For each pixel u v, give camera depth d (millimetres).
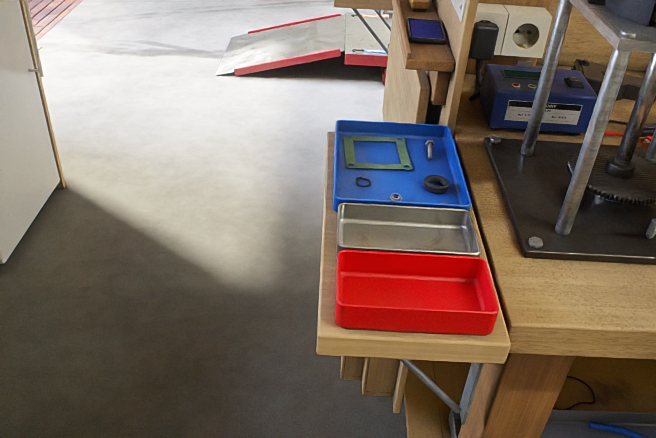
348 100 2969
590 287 605
